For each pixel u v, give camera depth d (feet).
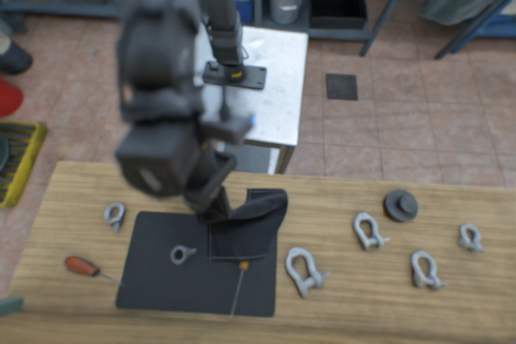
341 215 1.650
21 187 4.444
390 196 1.639
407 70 5.550
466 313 1.467
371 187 1.720
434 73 5.528
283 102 1.960
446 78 5.484
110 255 1.544
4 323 1.227
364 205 1.675
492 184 4.657
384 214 1.656
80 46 5.645
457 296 1.496
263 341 1.207
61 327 1.247
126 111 0.655
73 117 5.018
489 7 4.359
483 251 1.536
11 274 4.021
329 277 1.518
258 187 1.708
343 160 4.781
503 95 5.343
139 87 0.690
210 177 1.019
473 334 1.431
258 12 4.673
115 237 1.581
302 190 1.705
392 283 1.513
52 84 5.281
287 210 1.657
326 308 1.460
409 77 5.484
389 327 1.434
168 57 0.617
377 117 5.122
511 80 5.480
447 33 5.932
